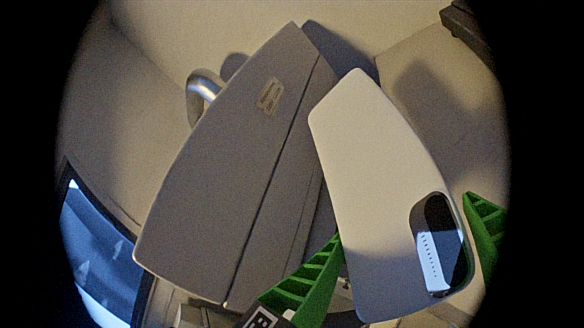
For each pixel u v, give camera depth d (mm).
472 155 74
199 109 557
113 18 382
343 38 349
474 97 77
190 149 139
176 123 816
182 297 639
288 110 237
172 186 122
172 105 805
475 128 74
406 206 54
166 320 521
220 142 162
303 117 257
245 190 172
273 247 181
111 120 509
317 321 53
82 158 344
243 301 142
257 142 192
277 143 212
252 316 58
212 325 554
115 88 521
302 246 210
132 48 589
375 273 55
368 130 83
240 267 150
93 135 411
